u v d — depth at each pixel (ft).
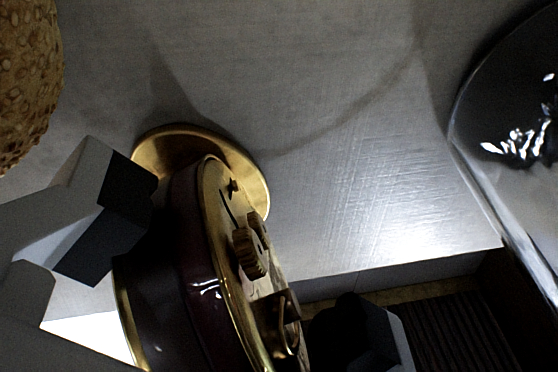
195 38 0.371
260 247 0.337
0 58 0.253
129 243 0.295
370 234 0.601
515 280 6.243
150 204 0.305
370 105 0.455
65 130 0.403
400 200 0.567
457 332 6.506
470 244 0.669
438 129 0.497
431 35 0.415
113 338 1.267
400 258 0.656
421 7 0.394
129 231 0.289
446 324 6.568
